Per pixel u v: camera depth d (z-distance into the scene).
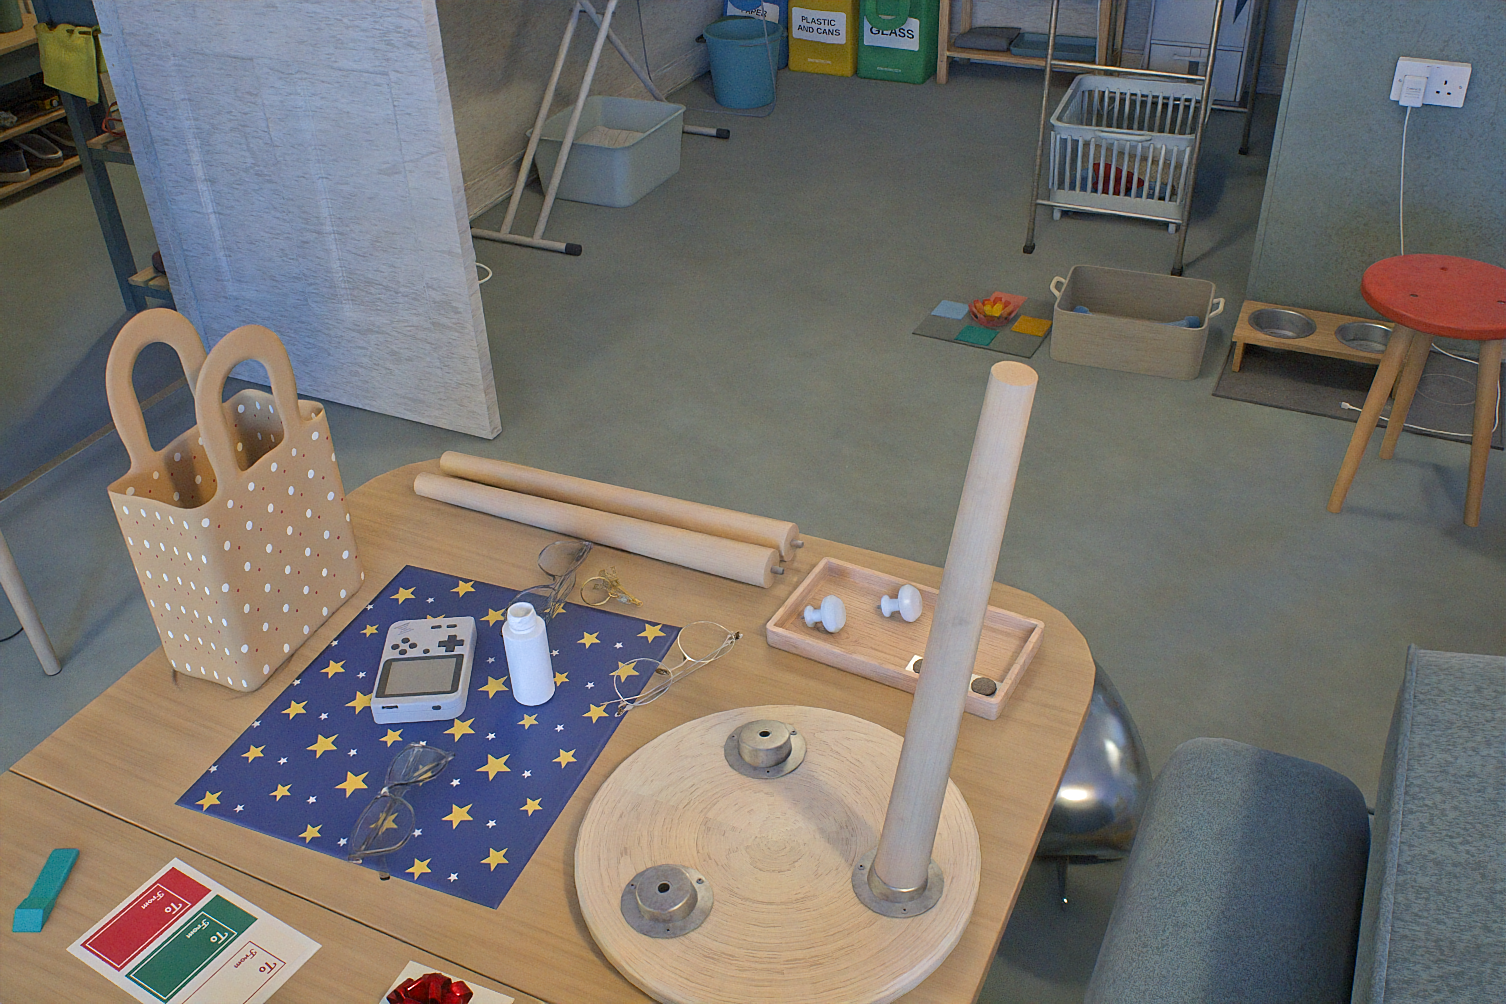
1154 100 4.248
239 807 1.074
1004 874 0.993
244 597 1.148
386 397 3.014
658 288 3.554
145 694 1.190
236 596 1.137
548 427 2.987
